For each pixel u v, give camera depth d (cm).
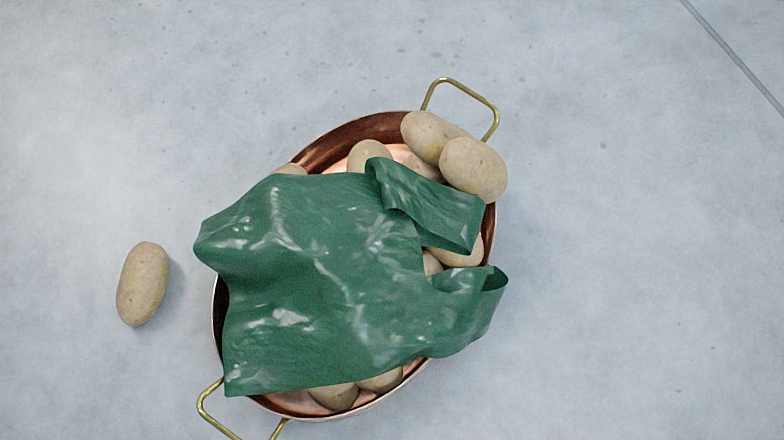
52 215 108.0
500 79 113.5
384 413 99.9
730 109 112.0
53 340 102.9
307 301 92.4
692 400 100.0
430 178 99.7
